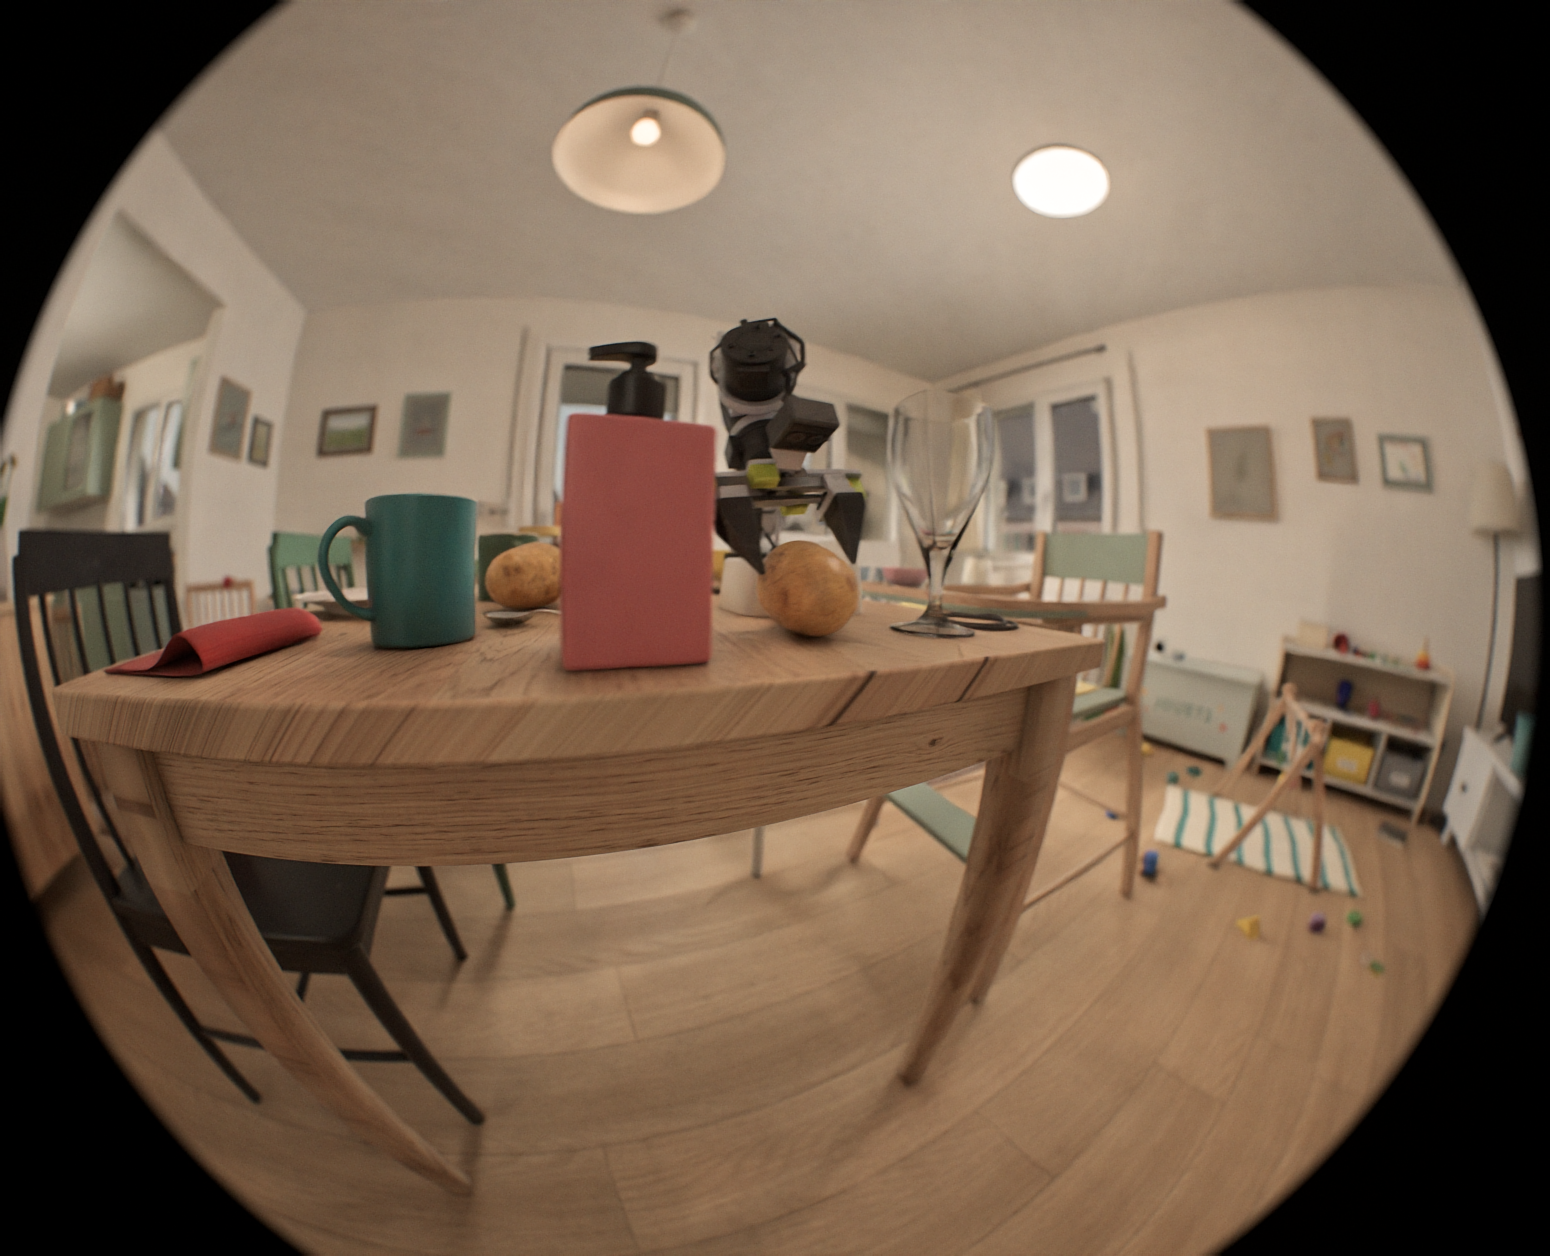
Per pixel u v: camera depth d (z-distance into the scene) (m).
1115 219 1.086
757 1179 0.301
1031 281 1.781
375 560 0.213
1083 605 0.591
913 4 0.401
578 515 0.196
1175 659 1.694
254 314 1.013
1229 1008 0.344
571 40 0.524
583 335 2.362
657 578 0.216
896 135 1.011
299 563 0.662
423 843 0.178
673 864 1.086
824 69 0.734
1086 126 0.671
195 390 0.803
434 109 0.620
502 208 1.315
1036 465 2.705
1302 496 1.103
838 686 0.221
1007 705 0.353
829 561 0.301
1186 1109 0.200
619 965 0.721
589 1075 0.456
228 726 0.101
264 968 0.129
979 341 2.613
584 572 0.200
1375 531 0.722
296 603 1.822
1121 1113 0.266
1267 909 0.527
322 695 0.132
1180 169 0.625
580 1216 0.198
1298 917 0.434
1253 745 1.022
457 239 1.440
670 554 0.217
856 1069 0.500
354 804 0.161
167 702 0.082
